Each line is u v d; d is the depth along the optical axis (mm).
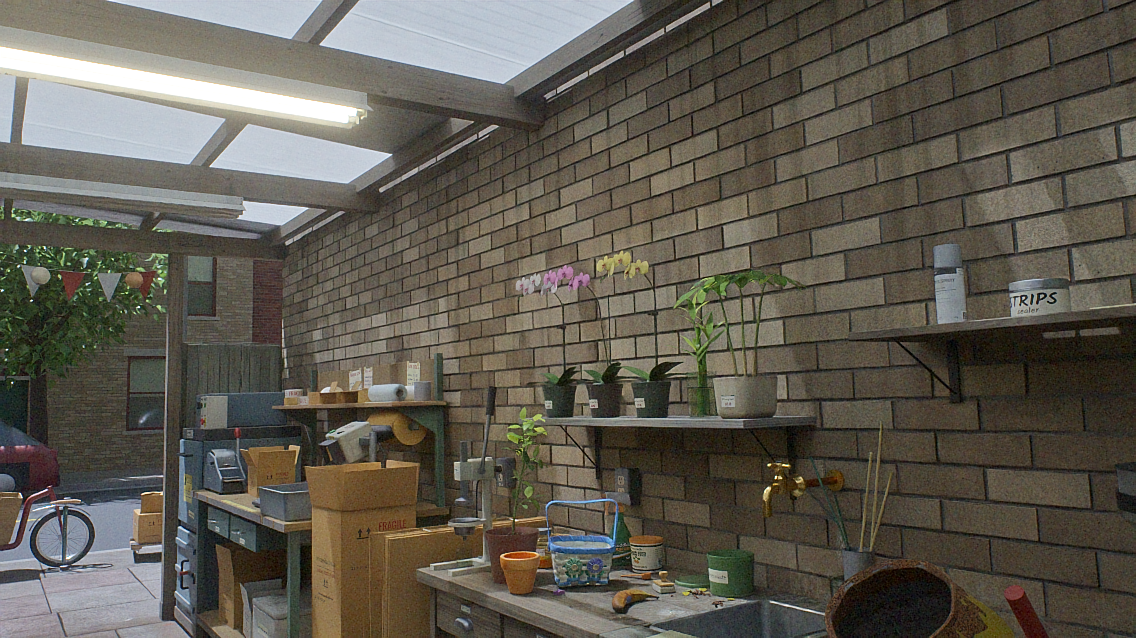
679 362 2419
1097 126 1687
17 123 3745
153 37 2587
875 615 1653
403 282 4483
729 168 2519
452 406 3973
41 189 3829
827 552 2178
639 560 2536
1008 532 1798
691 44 2688
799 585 2251
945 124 1952
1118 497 1231
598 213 3061
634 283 2871
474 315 3812
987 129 1868
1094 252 1677
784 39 2360
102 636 5234
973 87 1898
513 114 3294
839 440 2162
